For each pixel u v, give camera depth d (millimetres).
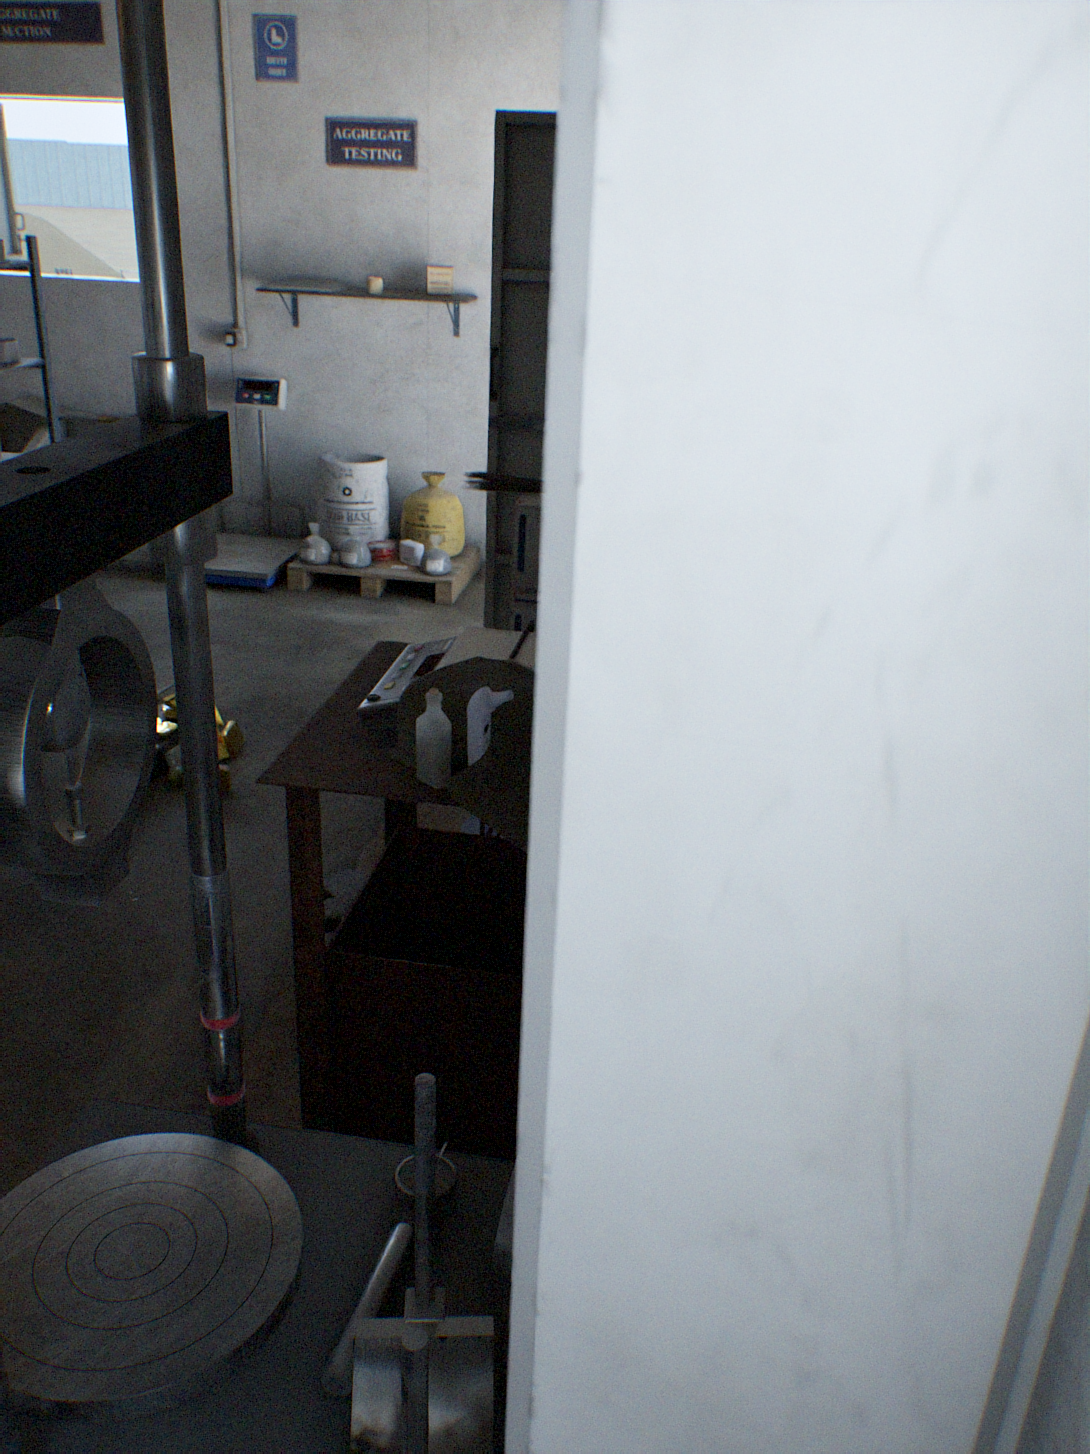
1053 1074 199
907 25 146
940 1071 202
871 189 154
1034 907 188
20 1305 990
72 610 798
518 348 4430
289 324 6063
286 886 3496
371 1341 958
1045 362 158
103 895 880
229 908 1134
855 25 147
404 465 6245
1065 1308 227
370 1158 1255
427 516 5971
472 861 2332
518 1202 236
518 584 4348
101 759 923
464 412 6087
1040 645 172
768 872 193
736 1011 205
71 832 875
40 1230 1059
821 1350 231
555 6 5329
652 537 176
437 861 2345
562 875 200
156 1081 2736
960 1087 203
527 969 215
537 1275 236
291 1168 1238
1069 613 170
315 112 5661
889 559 171
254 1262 1037
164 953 3179
